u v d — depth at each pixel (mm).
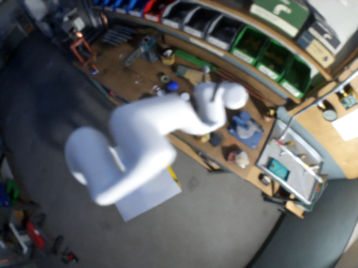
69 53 2313
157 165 237
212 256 1413
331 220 686
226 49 614
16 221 1241
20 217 1265
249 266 1282
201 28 665
